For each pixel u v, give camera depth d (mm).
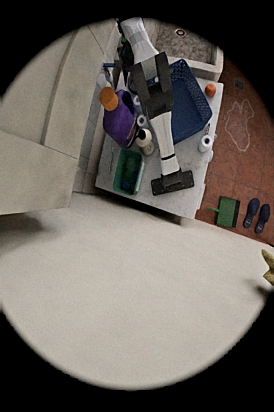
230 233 1103
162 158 482
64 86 157
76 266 175
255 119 1233
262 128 1217
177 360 96
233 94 1280
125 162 720
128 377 77
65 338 90
